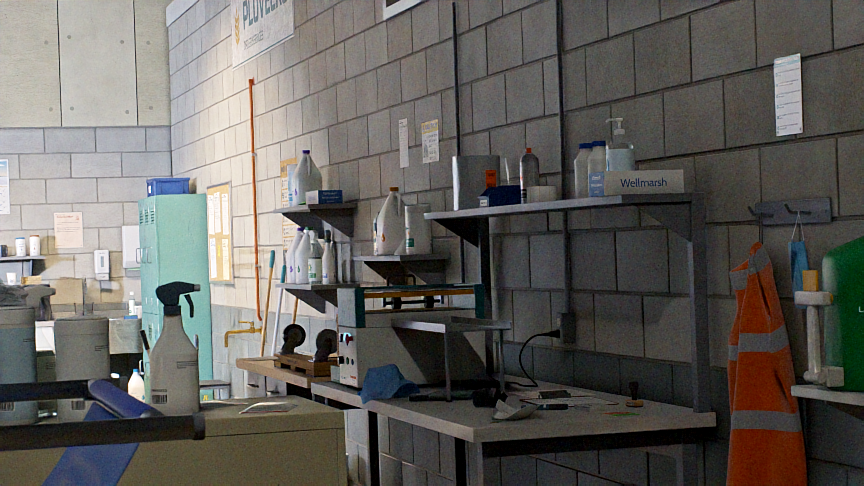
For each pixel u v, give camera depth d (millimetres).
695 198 5047
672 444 5072
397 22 8108
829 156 4424
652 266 5479
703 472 5179
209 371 13111
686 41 5191
